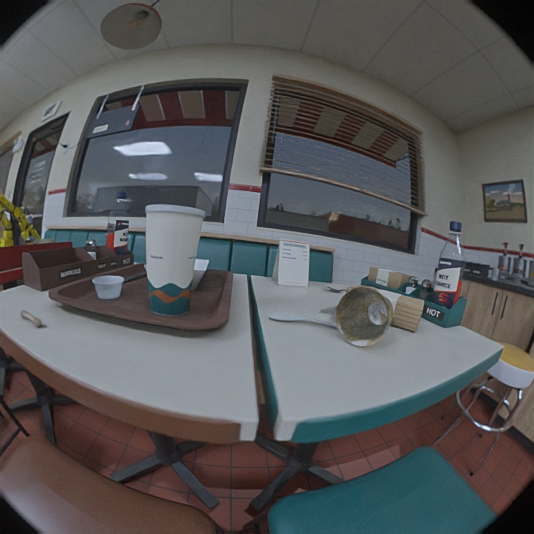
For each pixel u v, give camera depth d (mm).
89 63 646
